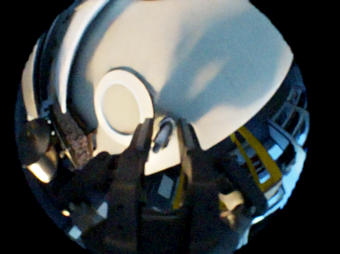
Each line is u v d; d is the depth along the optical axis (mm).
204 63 67
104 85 101
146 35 68
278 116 470
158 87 89
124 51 82
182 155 59
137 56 81
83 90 128
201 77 73
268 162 137
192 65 71
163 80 85
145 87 89
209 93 76
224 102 74
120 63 89
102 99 117
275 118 507
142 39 71
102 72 101
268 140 663
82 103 143
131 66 88
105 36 77
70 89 148
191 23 51
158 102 95
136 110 107
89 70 107
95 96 114
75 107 162
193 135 68
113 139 145
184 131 66
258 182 252
